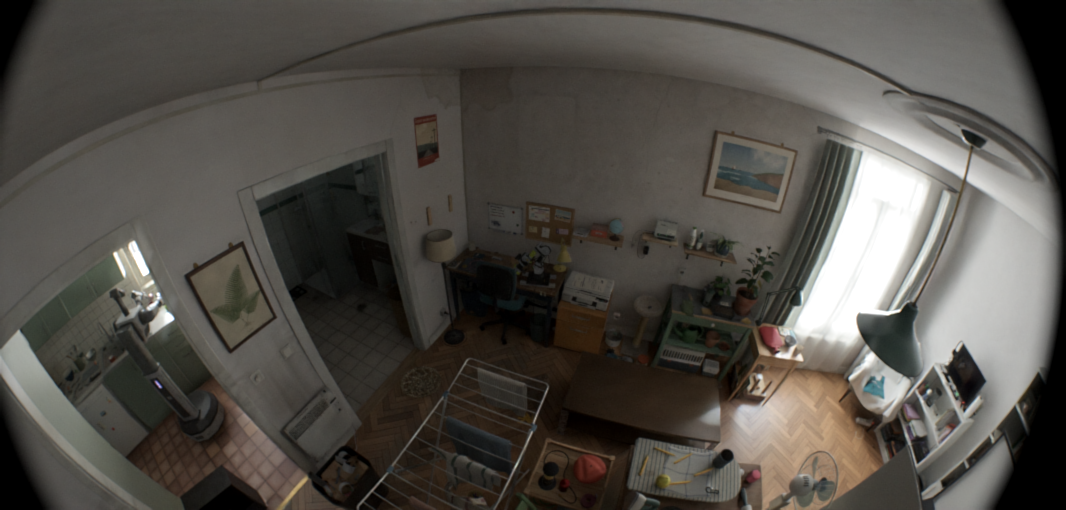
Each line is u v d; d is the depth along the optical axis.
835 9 0.193
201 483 0.975
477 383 2.696
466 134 2.893
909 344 0.413
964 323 0.759
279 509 1.346
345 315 3.415
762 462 1.709
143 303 1.721
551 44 1.113
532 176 2.840
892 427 1.230
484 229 3.331
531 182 2.872
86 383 0.750
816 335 2.238
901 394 1.234
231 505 1.123
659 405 1.976
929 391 0.927
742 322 2.206
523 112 2.586
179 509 0.754
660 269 2.751
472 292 3.300
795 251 1.973
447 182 2.868
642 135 2.295
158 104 0.616
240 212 1.156
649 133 2.265
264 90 1.100
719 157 2.100
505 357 2.989
